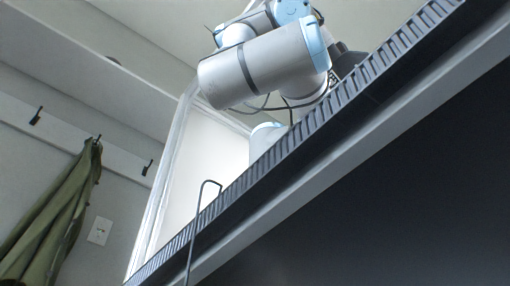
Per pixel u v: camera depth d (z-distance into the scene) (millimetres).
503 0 297
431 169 466
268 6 624
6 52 1552
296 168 435
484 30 318
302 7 589
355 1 2248
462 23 311
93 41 2066
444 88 345
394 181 482
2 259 1081
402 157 452
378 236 569
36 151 1425
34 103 1558
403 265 627
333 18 2322
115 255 1363
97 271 1285
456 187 488
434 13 324
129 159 1667
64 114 1621
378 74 348
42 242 1085
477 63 327
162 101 1713
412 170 467
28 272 995
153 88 1664
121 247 1397
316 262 625
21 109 1477
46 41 1514
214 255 554
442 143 435
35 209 1124
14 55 1561
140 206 1569
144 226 929
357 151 403
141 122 1801
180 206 1086
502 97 389
